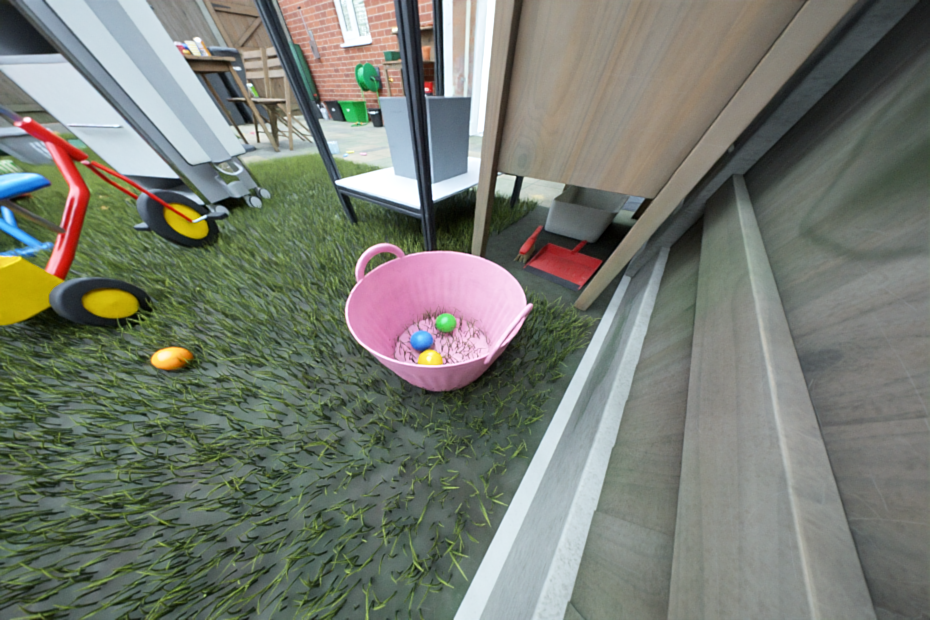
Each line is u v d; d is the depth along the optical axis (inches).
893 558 3.57
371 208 51.83
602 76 14.87
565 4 13.81
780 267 9.51
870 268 6.44
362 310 17.42
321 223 43.88
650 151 15.88
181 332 25.51
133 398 19.29
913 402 4.35
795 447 4.95
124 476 16.03
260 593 11.87
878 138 9.20
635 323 18.75
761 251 10.87
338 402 19.78
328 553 13.35
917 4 12.71
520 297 16.31
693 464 6.55
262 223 45.79
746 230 12.47
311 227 43.03
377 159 87.74
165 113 34.75
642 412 11.69
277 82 185.20
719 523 5.12
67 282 21.62
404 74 19.26
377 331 19.64
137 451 16.04
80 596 11.56
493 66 17.05
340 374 21.17
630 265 33.30
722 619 4.17
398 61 128.45
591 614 7.39
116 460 16.64
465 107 32.52
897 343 5.01
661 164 16.00
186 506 14.87
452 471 15.01
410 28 16.91
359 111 175.55
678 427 9.02
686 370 10.74
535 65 16.38
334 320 25.16
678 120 14.25
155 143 36.47
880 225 6.97
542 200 55.11
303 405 19.21
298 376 21.58
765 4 10.50
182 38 145.24
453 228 41.17
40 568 11.81
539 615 8.35
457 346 22.94
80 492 15.31
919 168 6.89
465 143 36.42
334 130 149.08
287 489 15.05
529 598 9.18
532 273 33.40
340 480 15.84
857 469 4.41
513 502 14.98
